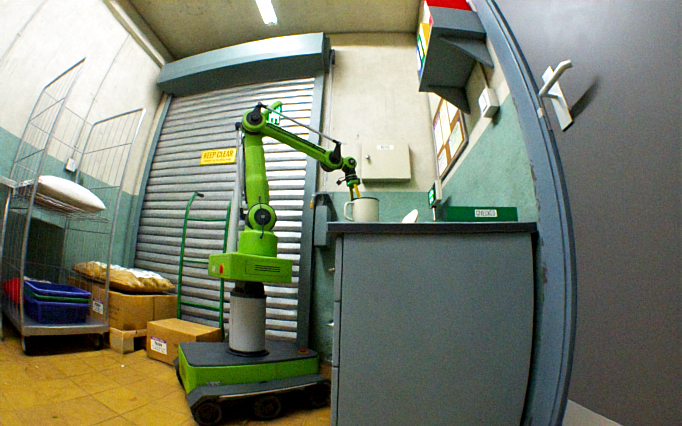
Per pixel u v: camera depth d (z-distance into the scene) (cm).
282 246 182.4
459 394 55.7
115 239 190.1
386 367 60.2
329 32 236.9
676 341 13.9
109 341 115.4
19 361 42.1
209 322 173.0
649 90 21.7
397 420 55.6
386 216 185.0
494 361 56.9
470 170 123.5
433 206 168.0
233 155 205.3
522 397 52.3
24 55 70.1
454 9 90.4
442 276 64.8
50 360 60.8
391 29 228.8
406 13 207.2
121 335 111.2
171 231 194.4
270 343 122.2
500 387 54.5
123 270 137.0
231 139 211.4
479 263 64.5
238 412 83.2
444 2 95.3
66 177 134.7
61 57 106.2
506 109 81.6
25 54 70.7
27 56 73.3
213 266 109.3
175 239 192.6
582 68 39.5
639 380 19.3
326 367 154.6
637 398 17.8
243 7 199.3
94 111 155.8
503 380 54.9
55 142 120.1
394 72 217.1
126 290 128.6
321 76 214.6
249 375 87.3
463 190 134.8
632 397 19.1
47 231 116.1
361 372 60.4
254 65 208.2
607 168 37.1
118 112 184.7
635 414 16.2
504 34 69.9
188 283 181.8
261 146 130.8
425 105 205.3
